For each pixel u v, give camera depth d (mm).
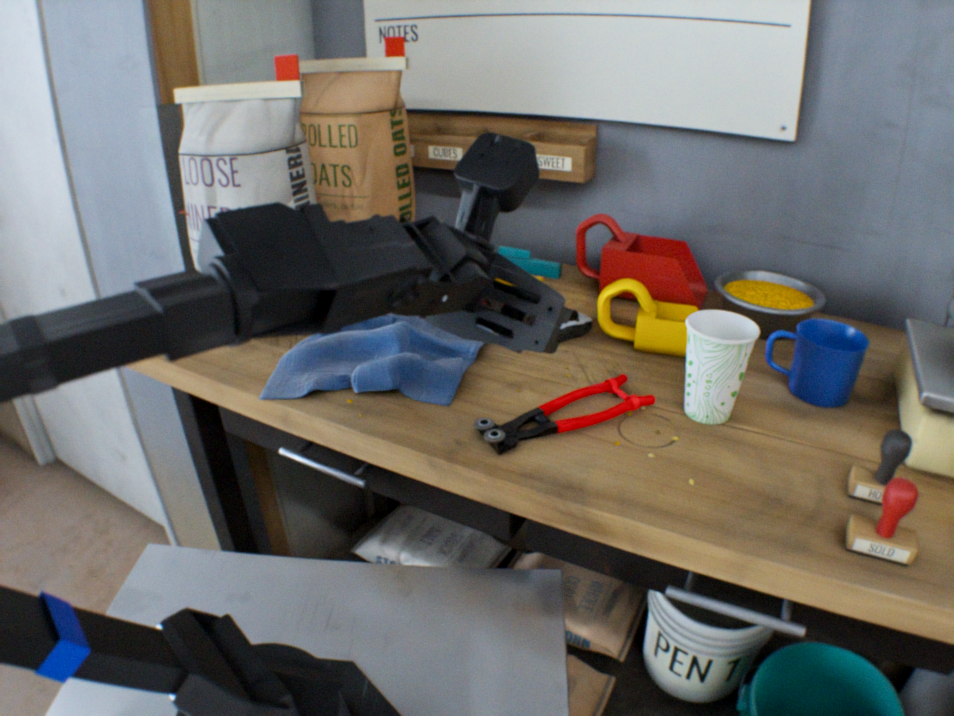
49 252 1454
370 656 551
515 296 445
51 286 1524
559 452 649
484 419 670
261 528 1403
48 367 232
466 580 635
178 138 990
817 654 906
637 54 918
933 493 562
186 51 956
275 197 788
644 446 655
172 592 610
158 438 1410
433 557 1334
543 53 987
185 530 1567
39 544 1703
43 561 1642
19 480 1970
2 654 249
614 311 956
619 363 813
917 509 543
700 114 913
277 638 566
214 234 305
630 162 1020
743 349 631
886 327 903
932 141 775
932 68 733
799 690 948
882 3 729
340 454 816
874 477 557
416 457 656
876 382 757
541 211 1138
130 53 914
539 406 704
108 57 945
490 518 730
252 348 865
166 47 920
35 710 1213
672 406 721
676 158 979
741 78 860
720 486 593
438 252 394
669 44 888
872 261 892
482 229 435
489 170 422
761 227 960
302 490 1516
